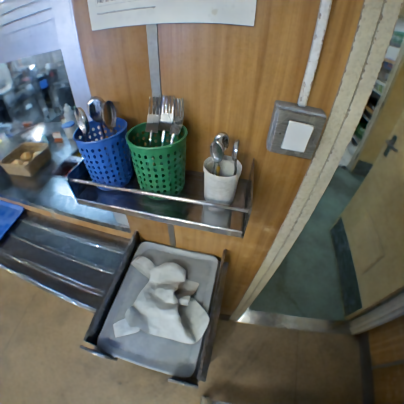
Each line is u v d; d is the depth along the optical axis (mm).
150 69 353
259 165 454
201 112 398
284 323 1292
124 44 326
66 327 1230
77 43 337
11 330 1146
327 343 1168
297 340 1205
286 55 287
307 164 419
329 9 208
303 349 1159
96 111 382
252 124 391
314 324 1269
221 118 398
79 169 433
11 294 1340
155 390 1007
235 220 403
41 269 699
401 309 824
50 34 372
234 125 402
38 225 848
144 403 949
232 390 1012
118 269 652
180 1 258
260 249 673
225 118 396
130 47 329
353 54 248
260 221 579
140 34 310
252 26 269
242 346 1202
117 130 447
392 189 1048
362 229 1311
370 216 1248
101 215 795
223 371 1094
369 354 1003
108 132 452
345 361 1065
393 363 788
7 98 2605
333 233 1761
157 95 389
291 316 1324
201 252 768
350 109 308
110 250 783
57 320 1256
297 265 1615
